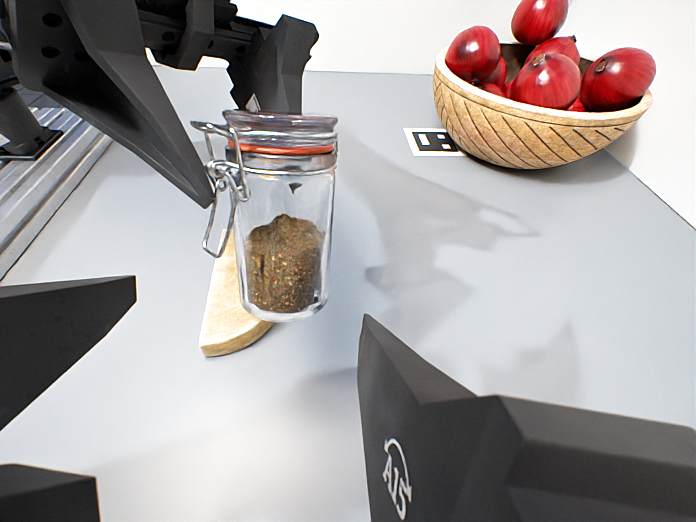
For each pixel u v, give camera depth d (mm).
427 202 441
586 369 291
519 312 329
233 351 283
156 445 237
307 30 167
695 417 268
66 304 86
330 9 657
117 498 216
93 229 379
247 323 277
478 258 376
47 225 380
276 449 239
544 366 291
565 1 482
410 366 69
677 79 449
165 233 380
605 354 302
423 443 51
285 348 292
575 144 407
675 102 451
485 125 425
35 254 350
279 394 265
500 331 313
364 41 702
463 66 460
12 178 371
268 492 222
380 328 94
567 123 381
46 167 388
